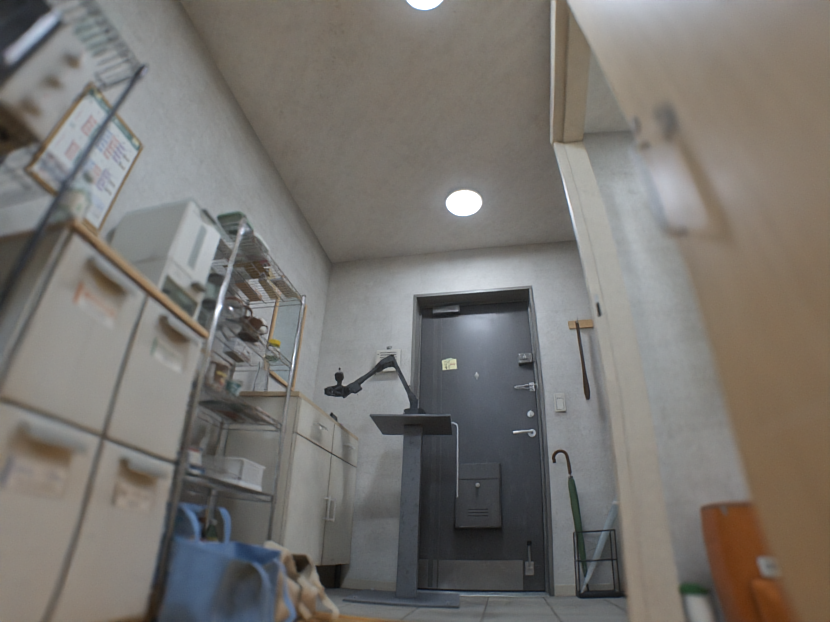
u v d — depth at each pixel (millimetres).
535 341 2903
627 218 1830
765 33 434
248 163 2437
